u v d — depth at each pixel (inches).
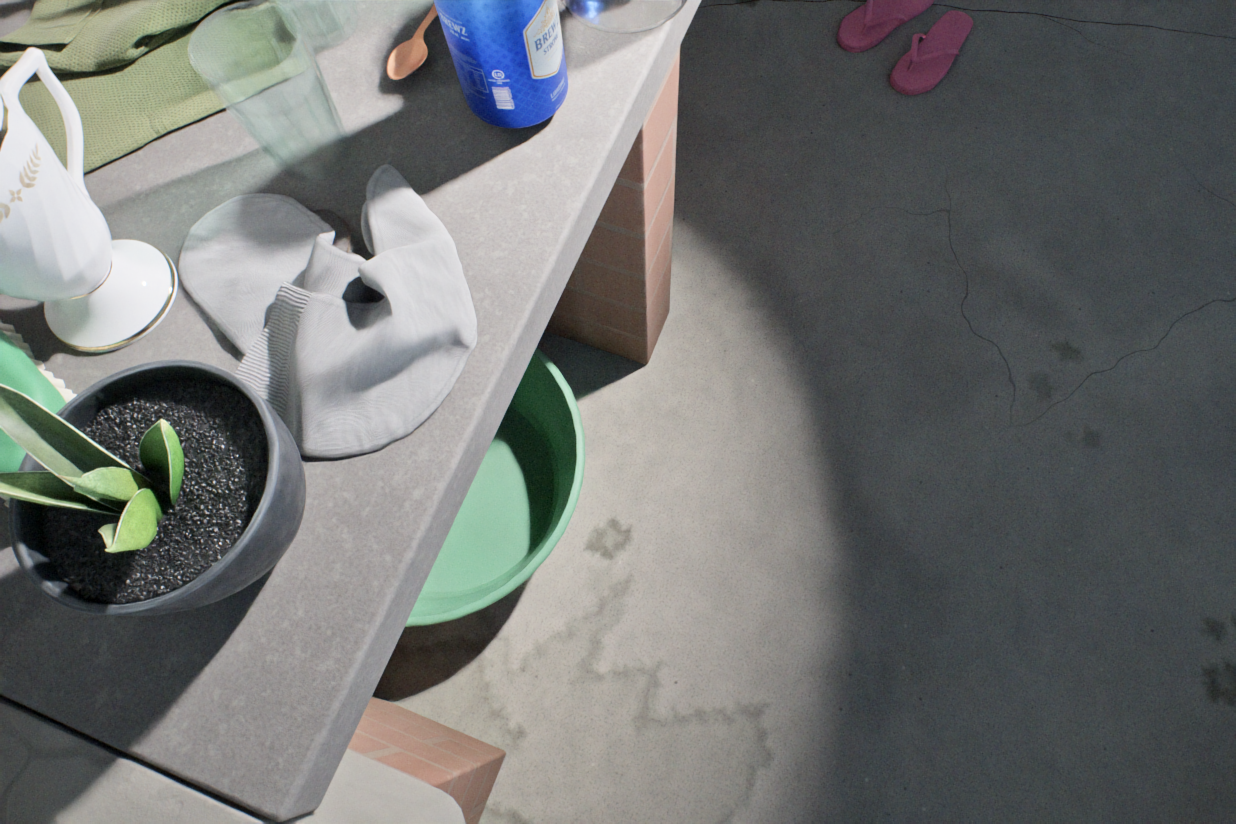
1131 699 35.32
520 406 40.92
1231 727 34.80
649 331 38.86
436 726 33.85
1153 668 35.84
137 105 18.00
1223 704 35.19
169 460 11.23
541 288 16.22
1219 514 38.66
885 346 42.55
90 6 19.17
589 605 37.27
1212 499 38.97
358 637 13.42
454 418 15.01
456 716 35.37
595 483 39.66
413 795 17.71
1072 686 35.57
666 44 19.34
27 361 14.13
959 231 45.46
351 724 13.84
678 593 37.45
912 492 39.29
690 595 37.41
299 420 14.53
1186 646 36.20
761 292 43.95
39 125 17.76
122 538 9.77
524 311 15.93
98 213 14.30
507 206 16.95
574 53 18.70
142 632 13.48
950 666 35.99
